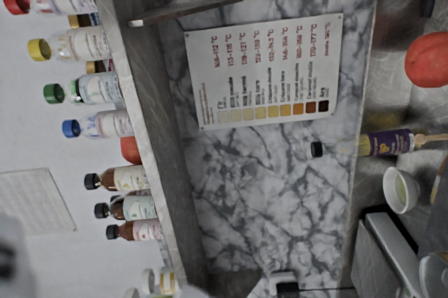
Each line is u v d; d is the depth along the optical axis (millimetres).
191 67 601
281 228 841
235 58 594
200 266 769
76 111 657
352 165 702
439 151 540
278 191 776
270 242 868
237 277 895
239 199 787
